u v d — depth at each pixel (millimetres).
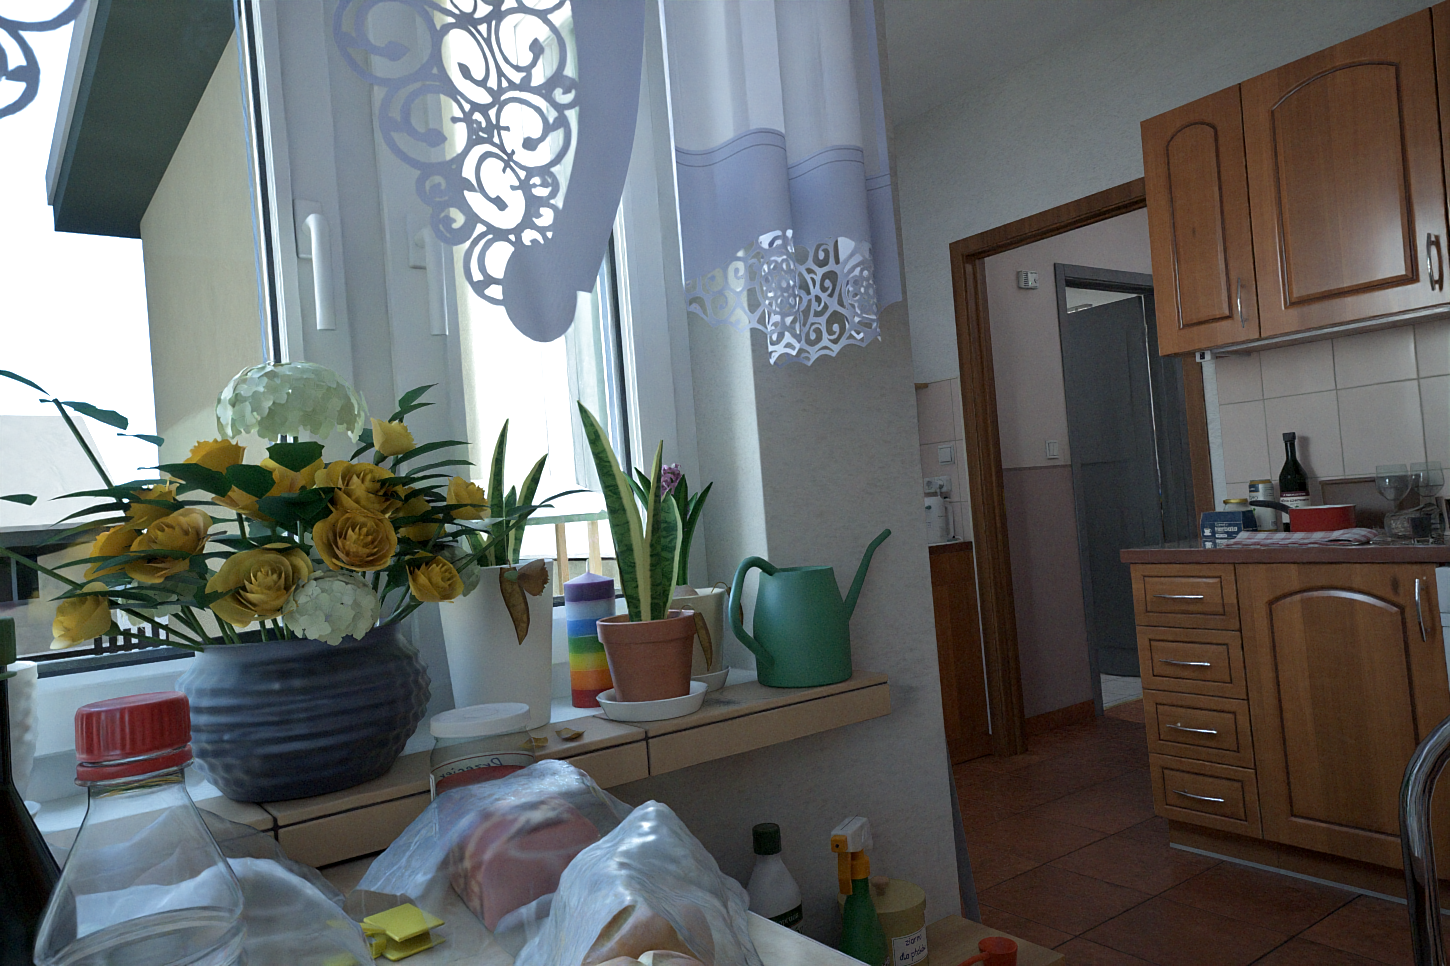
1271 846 2723
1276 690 2629
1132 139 3492
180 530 816
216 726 830
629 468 1338
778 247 1132
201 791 930
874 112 1325
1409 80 2556
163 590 851
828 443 1372
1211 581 2744
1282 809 2630
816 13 1217
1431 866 853
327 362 1105
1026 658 4364
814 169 1228
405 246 1166
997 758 4026
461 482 963
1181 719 2832
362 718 859
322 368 932
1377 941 2301
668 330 1374
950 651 4001
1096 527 5568
